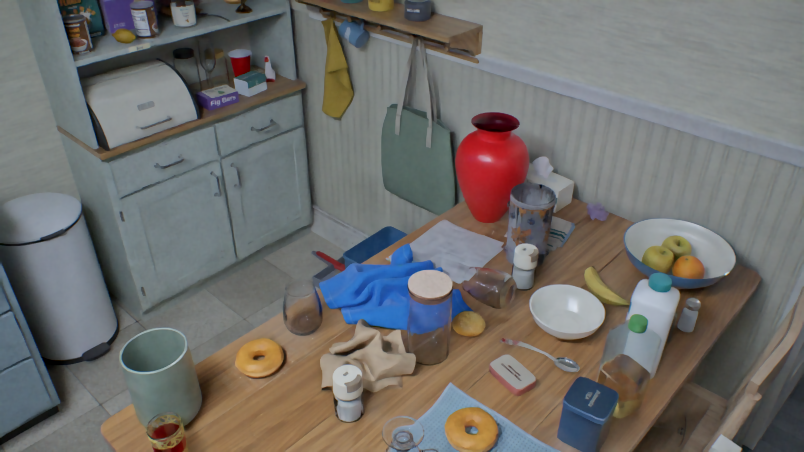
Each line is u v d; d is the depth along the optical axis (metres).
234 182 2.658
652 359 1.362
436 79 2.247
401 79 2.364
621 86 1.791
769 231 1.676
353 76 2.538
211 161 2.559
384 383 1.376
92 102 2.179
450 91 2.226
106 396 2.332
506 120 1.797
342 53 2.481
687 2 1.584
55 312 2.322
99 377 2.407
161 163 2.376
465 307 1.584
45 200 2.291
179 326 2.634
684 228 1.760
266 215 2.871
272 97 2.620
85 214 2.610
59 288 2.283
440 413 1.321
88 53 2.113
